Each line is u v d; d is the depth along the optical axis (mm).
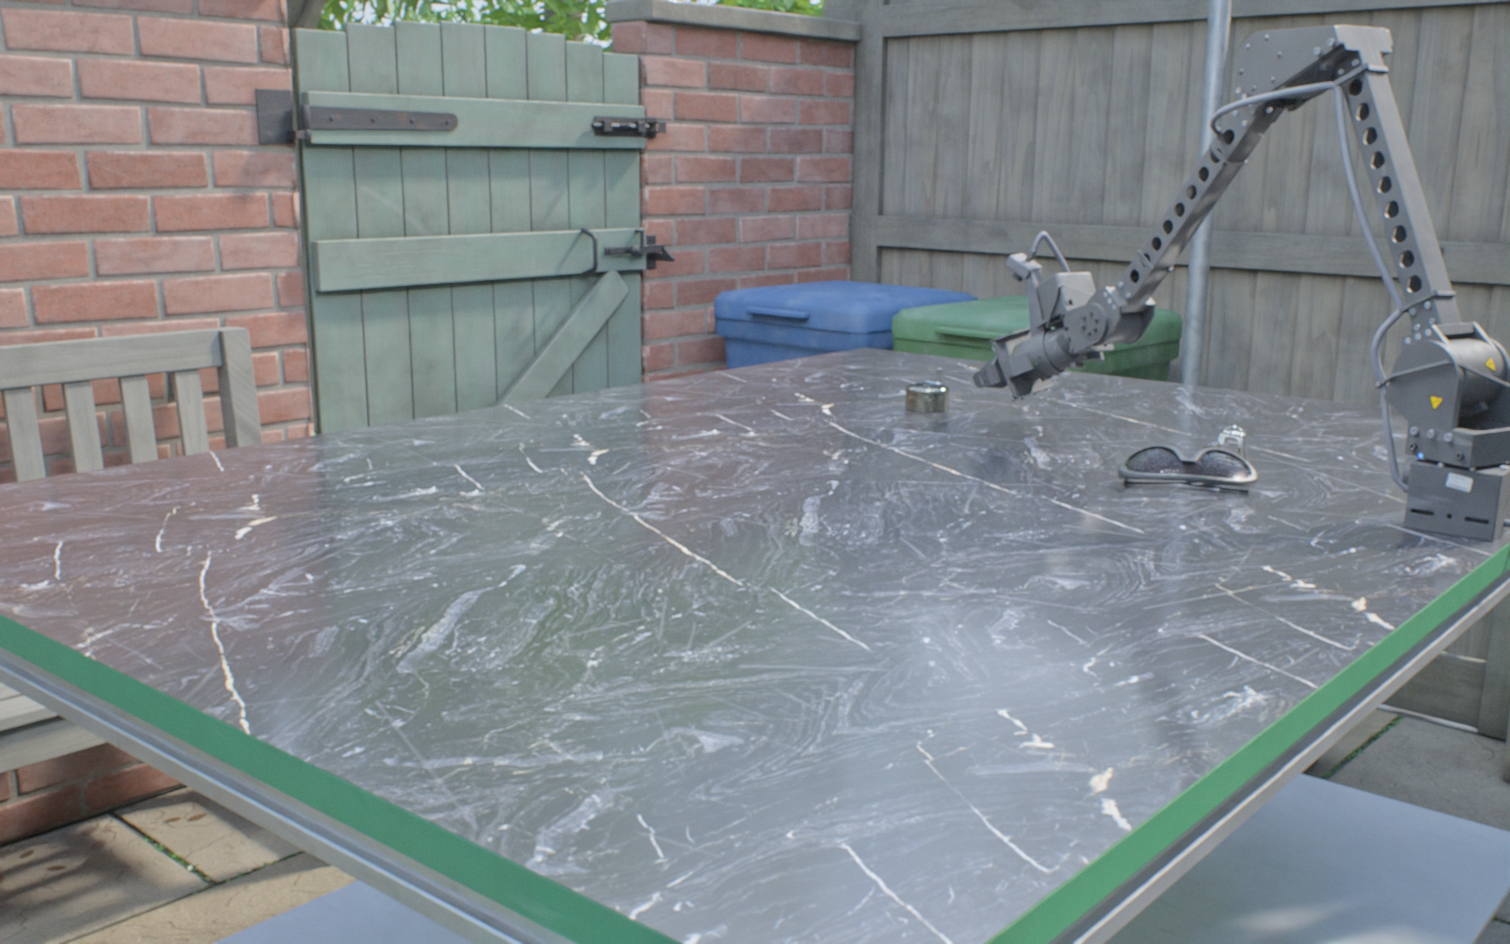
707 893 709
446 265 2976
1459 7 2889
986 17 3579
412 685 980
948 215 3784
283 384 2771
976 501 1522
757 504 1499
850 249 3995
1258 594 1207
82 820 2618
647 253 3417
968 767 859
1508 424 1419
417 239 2913
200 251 2602
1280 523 1444
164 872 2422
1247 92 1560
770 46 3623
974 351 2971
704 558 1296
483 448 1766
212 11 2546
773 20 3579
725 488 1569
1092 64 3439
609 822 783
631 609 1149
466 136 2961
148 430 2502
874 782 837
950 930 677
